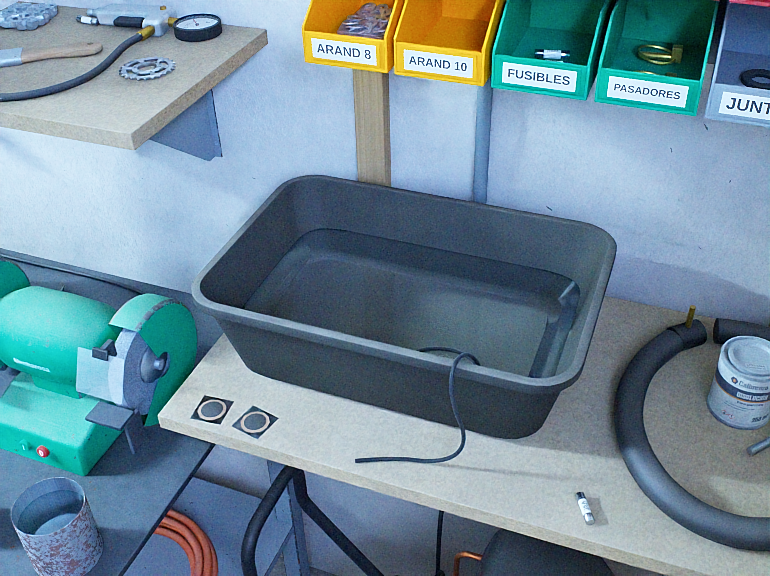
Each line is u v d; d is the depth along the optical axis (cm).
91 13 122.2
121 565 108.5
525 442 99.6
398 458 97.6
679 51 90.3
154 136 119.1
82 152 146.8
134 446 112.8
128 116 98.2
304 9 115.0
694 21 92.7
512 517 91.2
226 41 115.5
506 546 127.5
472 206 114.5
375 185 119.2
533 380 87.8
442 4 102.4
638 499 92.6
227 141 133.4
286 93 124.1
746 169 105.4
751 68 89.8
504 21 87.8
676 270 117.5
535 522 90.6
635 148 109.2
